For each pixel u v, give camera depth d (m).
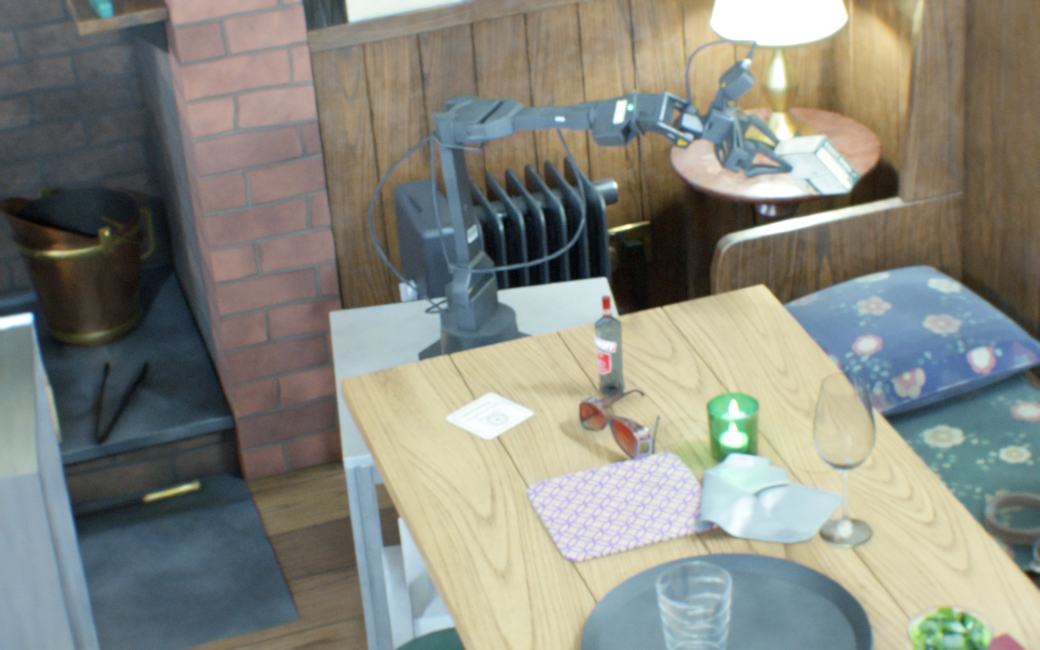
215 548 4.496
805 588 2.969
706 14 4.564
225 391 4.723
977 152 4.018
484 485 3.250
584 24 4.494
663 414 3.378
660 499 3.176
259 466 4.696
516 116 3.515
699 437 3.316
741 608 2.943
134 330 5.002
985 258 4.077
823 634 2.883
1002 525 3.474
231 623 4.276
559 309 3.922
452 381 3.509
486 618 2.976
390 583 4.094
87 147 5.102
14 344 3.393
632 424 3.263
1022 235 3.917
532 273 4.412
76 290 4.864
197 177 4.390
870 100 4.541
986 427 3.749
